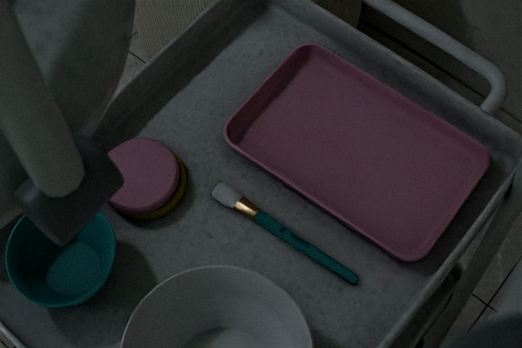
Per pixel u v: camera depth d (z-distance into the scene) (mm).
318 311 672
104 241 677
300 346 616
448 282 1021
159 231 703
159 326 636
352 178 722
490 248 799
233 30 798
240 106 736
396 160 730
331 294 679
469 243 680
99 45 286
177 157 724
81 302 636
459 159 731
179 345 651
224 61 782
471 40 1523
